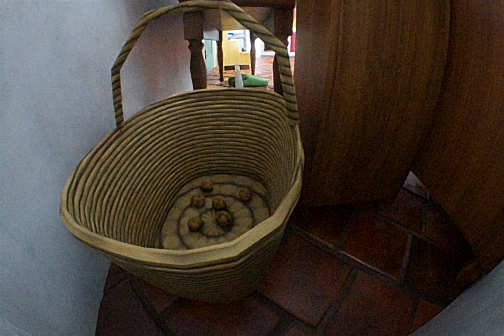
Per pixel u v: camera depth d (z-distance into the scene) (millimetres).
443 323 115
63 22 142
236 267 133
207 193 478
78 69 225
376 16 190
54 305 117
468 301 113
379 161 352
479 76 166
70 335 114
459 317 89
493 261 136
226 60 2638
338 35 215
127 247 104
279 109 375
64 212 120
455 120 258
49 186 177
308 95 343
